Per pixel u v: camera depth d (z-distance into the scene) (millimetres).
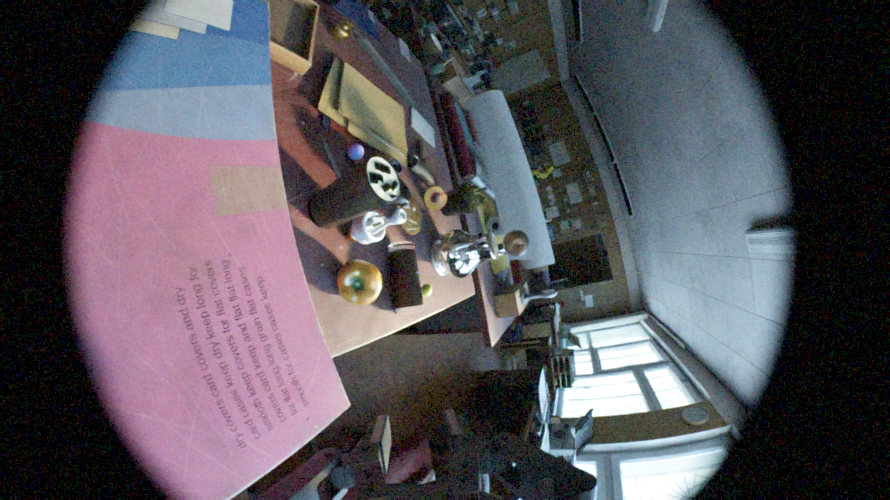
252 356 127
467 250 624
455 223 881
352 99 488
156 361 78
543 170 5989
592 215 5312
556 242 5793
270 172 169
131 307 74
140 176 87
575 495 51
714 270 1620
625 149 3555
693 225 1942
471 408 2105
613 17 1913
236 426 101
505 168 1043
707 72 993
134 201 83
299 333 161
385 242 529
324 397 161
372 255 485
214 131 131
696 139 1486
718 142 1187
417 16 1205
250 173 154
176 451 67
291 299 163
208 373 100
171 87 102
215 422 92
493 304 976
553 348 2844
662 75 1616
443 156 947
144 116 87
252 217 150
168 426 70
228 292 125
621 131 3438
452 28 1984
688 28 942
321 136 419
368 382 1231
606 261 8742
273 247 160
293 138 374
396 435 1262
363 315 426
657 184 2684
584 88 4525
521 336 3232
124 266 75
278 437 120
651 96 2015
